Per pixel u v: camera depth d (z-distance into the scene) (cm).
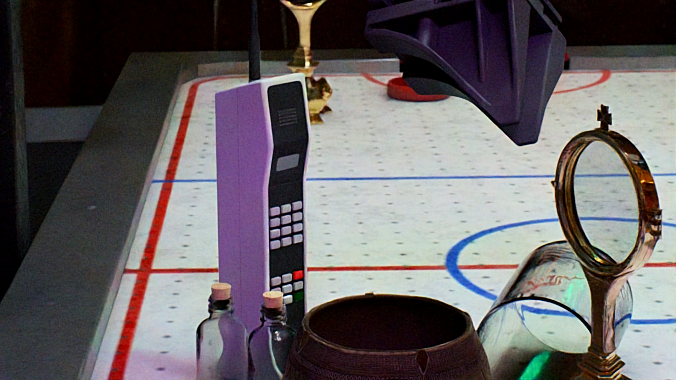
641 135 204.8
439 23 90.9
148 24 590.3
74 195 172.1
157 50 591.8
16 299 138.5
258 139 119.6
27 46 430.9
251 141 120.3
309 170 189.7
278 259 121.7
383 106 224.6
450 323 113.3
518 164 191.0
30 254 151.3
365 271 151.5
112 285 143.0
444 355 104.3
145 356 130.5
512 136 86.4
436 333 115.0
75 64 529.3
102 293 139.8
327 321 114.1
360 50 256.9
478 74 87.4
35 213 313.8
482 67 87.1
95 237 156.5
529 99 87.5
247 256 122.3
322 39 590.7
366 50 256.9
